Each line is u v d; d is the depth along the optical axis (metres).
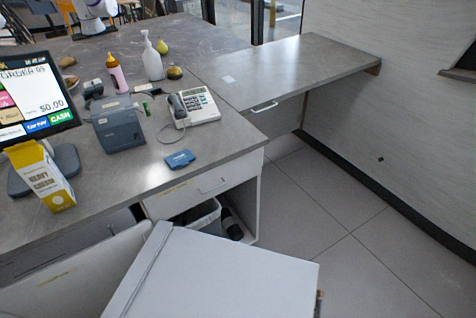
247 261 0.829
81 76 1.607
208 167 0.900
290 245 1.640
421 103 1.369
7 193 0.812
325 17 1.672
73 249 0.831
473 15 1.114
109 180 0.860
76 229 0.791
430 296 1.379
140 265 0.829
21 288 0.810
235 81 1.324
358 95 1.701
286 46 1.627
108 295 1.072
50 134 0.781
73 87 1.502
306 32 1.862
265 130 2.091
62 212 0.773
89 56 1.852
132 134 0.935
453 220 1.469
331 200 1.875
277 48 1.611
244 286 0.774
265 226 1.746
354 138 1.873
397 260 1.526
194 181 0.935
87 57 1.840
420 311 1.330
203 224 1.231
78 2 2.008
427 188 1.527
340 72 1.336
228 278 0.793
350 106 1.792
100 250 0.894
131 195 0.808
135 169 0.892
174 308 0.738
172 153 0.943
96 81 1.088
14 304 0.836
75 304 0.995
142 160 0.924
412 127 1.466
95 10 1.995
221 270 0.812
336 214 1.788
